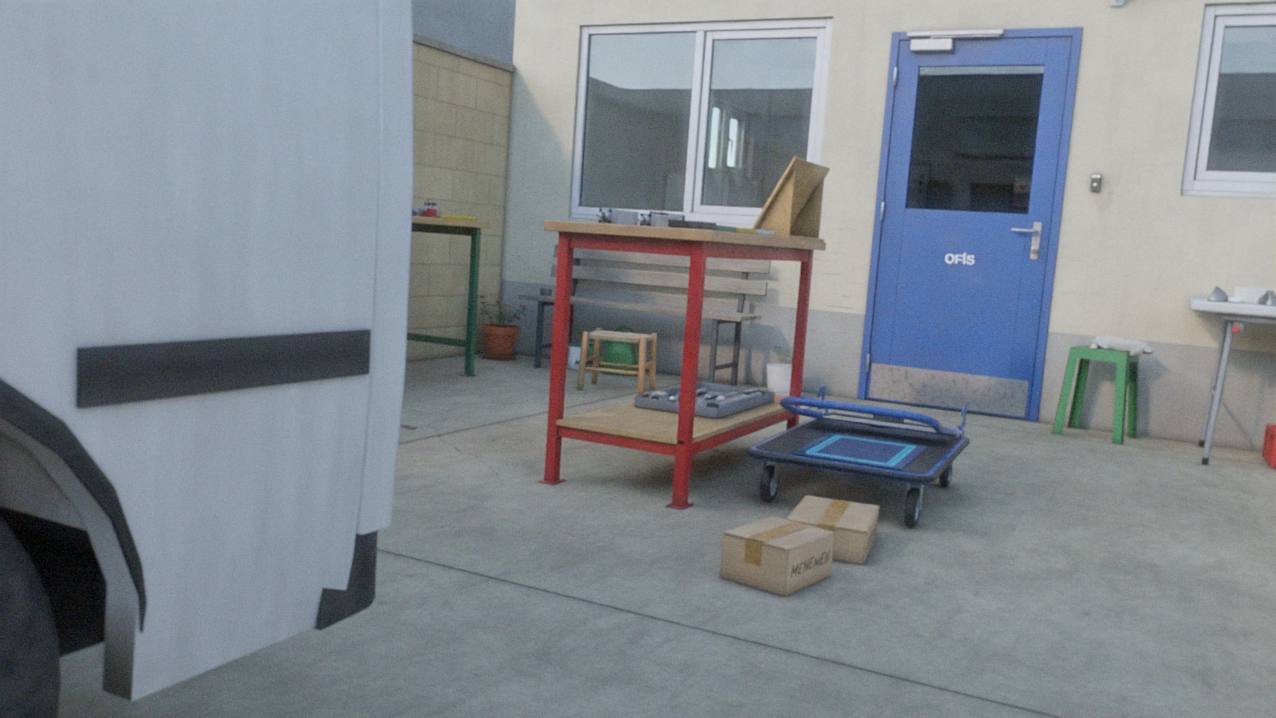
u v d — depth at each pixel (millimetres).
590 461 3935
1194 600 2743
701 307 3282
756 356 6441
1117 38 5415
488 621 2252
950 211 5856
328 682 1901
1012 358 5763
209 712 1756
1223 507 3898
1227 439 5321
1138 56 5377
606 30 6776
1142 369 5475
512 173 7146
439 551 2715
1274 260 5172
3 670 1050
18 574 1052
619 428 3442
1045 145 5608
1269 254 5180
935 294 5926
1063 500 3828
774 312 6367
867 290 6088
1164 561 3100
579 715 1839
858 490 3760
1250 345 5245
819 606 2494
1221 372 4722
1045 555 3076
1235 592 2839
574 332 7015
